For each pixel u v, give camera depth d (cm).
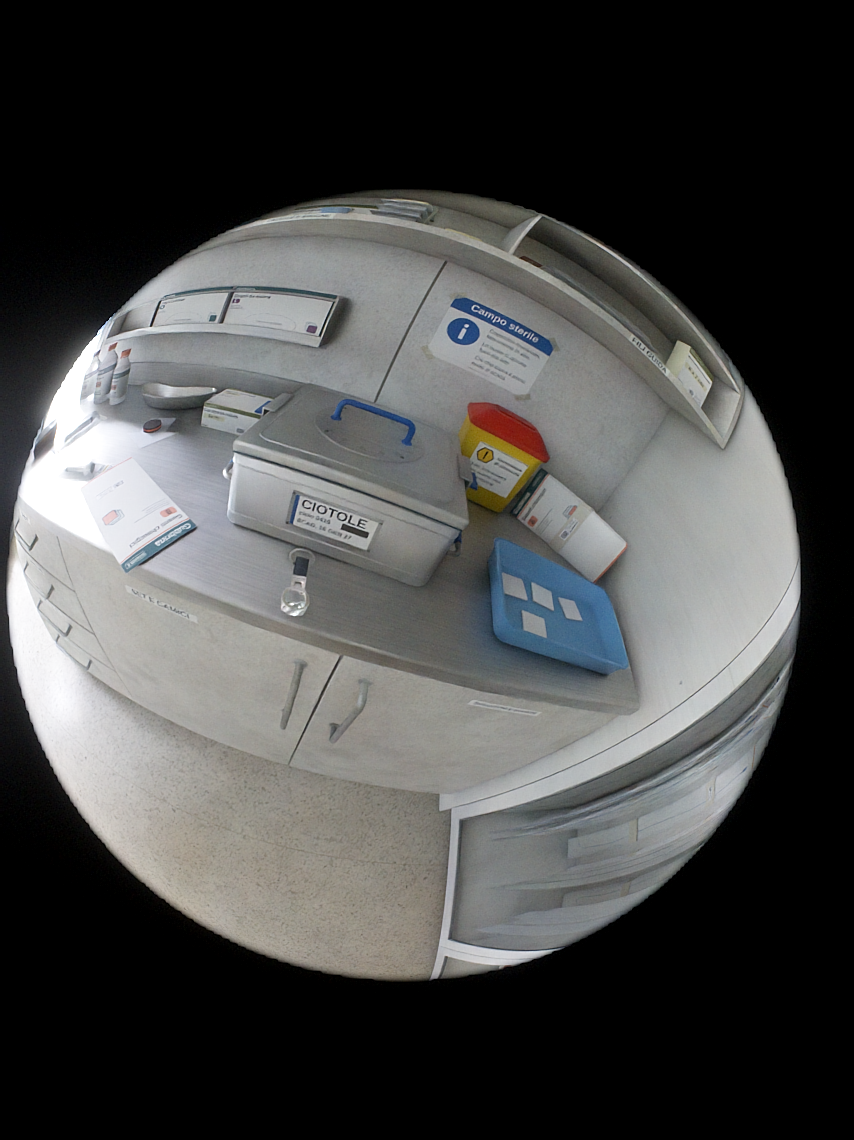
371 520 42.7
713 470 45.9
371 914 73.1
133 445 46.3
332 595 44.1
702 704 39.1
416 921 74.3
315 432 43.0
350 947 57.3
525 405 69.8
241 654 47.7
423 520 42.3
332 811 99.2
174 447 50.3
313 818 94.9
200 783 85.8
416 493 41.6
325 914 68.0
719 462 43.7
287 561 44.7
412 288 51.6
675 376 36.9
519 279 36.9
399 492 40.3
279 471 38.7
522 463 65.0
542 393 66.8
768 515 28.9
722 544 43.2
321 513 42.4
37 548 35.0
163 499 41.6
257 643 45.0
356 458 42.0
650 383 52.8
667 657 52.4
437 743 66.2
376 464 42.7
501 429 60.6
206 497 46.0
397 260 45.9
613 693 52.7
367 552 46.6
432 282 50.2
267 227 23.6
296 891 71.9
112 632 50.7
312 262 45.3
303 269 46.6
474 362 63.8
